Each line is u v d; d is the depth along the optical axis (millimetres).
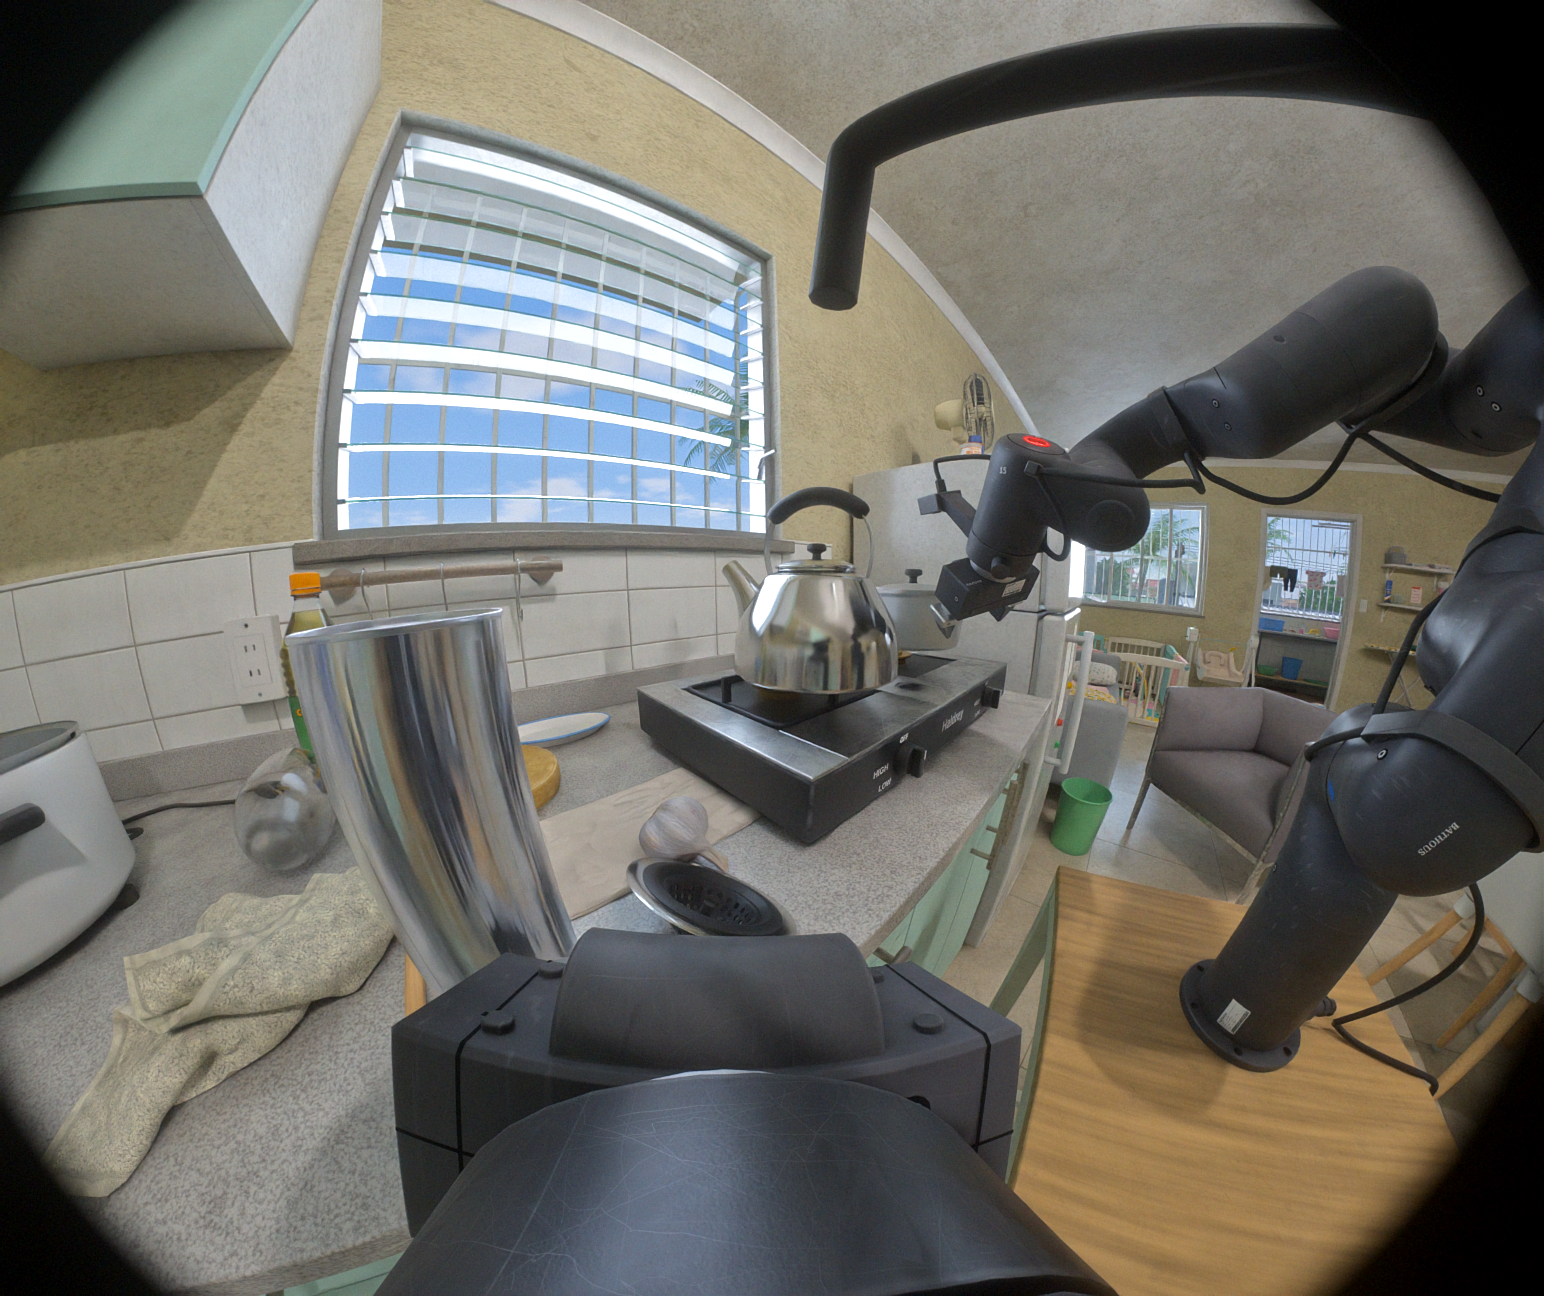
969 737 505
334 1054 85
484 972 61
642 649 717
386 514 547
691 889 255
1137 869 1023
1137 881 968
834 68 387
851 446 1038
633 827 325
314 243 211
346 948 127
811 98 483
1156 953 225
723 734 363
